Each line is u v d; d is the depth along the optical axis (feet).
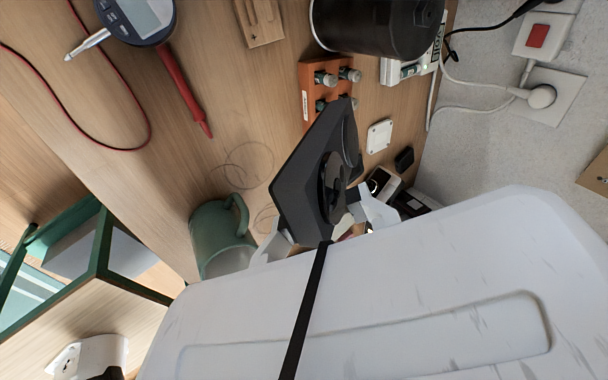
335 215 0.426
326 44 0.765
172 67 0.600
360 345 0.213
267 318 0.283
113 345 1.704
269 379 0.230
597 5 0.664
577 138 0.926
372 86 1.122
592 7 0.680
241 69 0.744
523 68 1.004
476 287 0.189
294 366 0.190
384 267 0.254
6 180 2.015
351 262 0.282
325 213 0.385
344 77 0.864
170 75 0.616
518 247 0.191
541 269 0.169
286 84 0.868
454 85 1.376
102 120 0.595
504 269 0.186
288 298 0.290
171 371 0.289
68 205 2.546
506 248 0.197
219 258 0.999
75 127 0.557
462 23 1.150
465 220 0.240
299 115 0.986
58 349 1.506
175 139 0.752
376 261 0.265
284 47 0.778
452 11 1.118
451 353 0.170
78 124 0.563
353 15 0.559
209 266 0.921
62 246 2.163
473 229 0.228
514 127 1.172
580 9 0.715
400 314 0.209
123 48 0.532
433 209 1.827
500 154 1.311
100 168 0.659
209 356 0.290
